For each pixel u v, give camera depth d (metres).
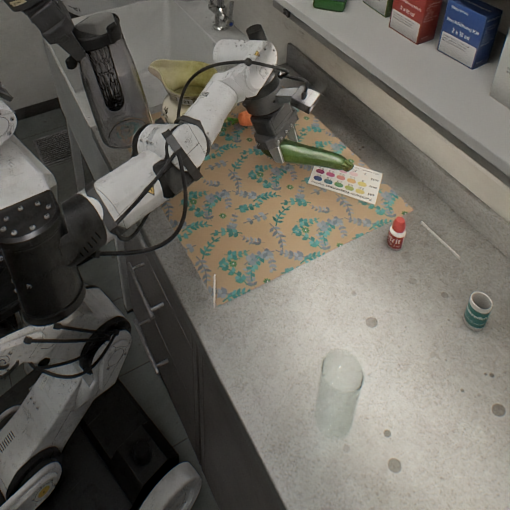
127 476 1.406
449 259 1.118
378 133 1.390
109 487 1.412
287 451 0.847
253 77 1.072
